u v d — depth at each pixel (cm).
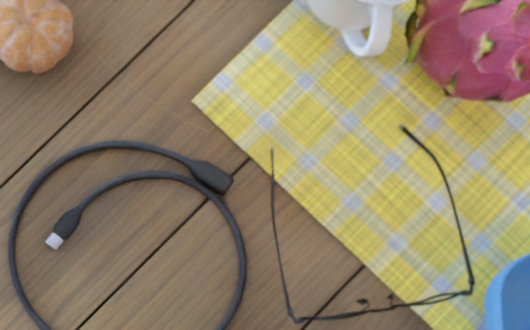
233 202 63.1
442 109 63.7
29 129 63.9
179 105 64.1
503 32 55.4
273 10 64.9
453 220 62.6
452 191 62.9
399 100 63.8
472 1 57.0
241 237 62.3
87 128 63.9
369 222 62.7
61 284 62.5
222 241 62.8
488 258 62.3
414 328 61.9
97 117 64.0
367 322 62.0
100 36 64.8
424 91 63.8
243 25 64.8
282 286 62.3
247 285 62.4
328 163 63.2
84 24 64.9
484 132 63.4
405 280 62.1
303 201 62.9
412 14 60.5
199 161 62.3
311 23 64.5
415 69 64.1
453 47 57.8
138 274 62.5
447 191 62.9
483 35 56.0
